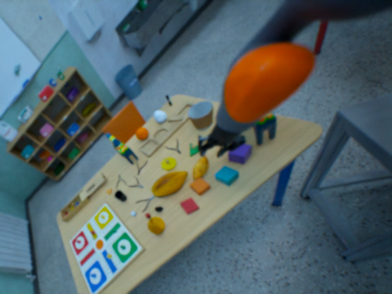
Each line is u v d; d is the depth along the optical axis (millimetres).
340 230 780
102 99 2642
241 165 661
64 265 1909
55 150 2509
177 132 924
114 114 2701
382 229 789
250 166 641
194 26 2436
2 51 1890
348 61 1151
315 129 573
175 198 765
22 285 1874
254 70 327
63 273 1865
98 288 786
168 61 2443
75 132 2438
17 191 2985
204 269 1126
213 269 1097
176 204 750
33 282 1991
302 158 1073
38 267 2169
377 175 785
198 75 1953
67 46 2101
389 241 546
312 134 572
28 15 1822
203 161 712
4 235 2042
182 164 819
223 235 1145
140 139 1036
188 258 1209
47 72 2173
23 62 2013
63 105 2430
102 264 830
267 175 597
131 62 2499
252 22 1815
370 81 1040
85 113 2431
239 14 1988
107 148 2406
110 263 806
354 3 221
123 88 2429
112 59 2378
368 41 1133
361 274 770
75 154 2646
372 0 212
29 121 2164
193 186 707
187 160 813
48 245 2244
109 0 2008
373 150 493
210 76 1837
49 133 2308
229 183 638
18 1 1738
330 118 1077
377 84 1015
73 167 2745
